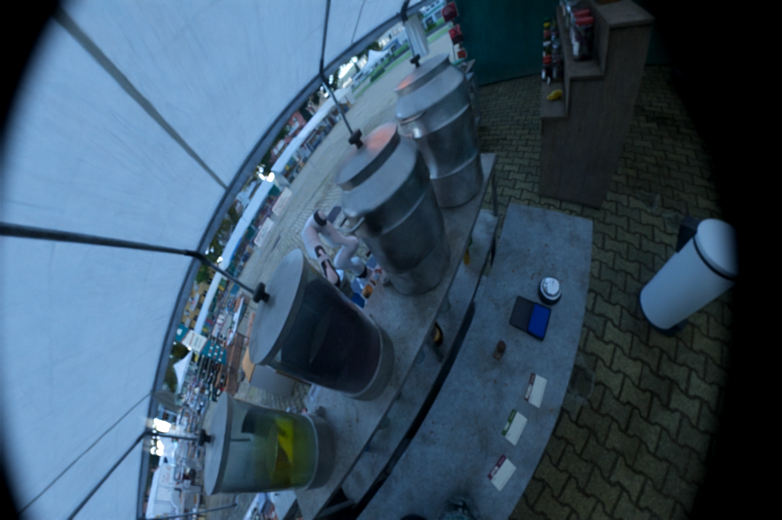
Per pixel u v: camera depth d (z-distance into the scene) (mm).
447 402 590
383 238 431
